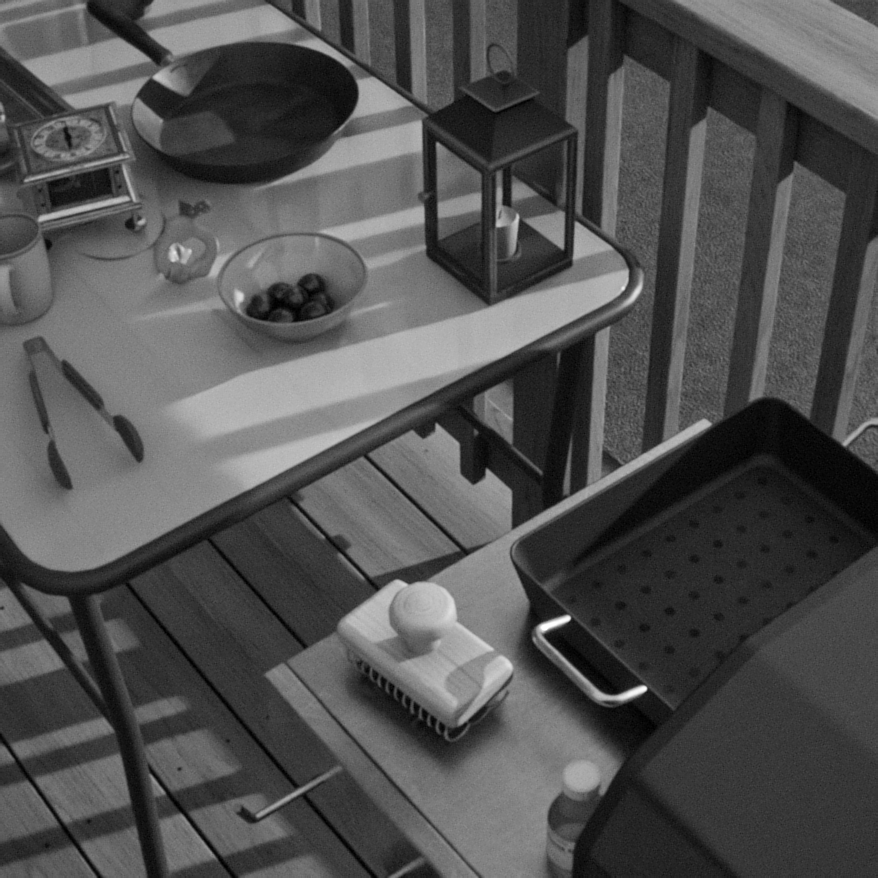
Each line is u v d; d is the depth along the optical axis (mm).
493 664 1163
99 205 1836
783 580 1274
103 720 2268
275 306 1736
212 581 2452
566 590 1267
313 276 1757
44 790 2181
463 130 1681
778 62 1537
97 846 2120
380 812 1135
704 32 1599
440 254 1815
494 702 1197
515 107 1673
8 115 2051
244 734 2255
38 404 1629
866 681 856
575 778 1037
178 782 2196
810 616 888
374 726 1181
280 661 2346
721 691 868
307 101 2058
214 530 1561
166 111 2037
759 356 1819
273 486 1590
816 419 1770
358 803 1166
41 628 1911
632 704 1195
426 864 1107
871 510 1299
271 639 2375
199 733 2255
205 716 2276
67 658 1877
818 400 1753
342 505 2564
